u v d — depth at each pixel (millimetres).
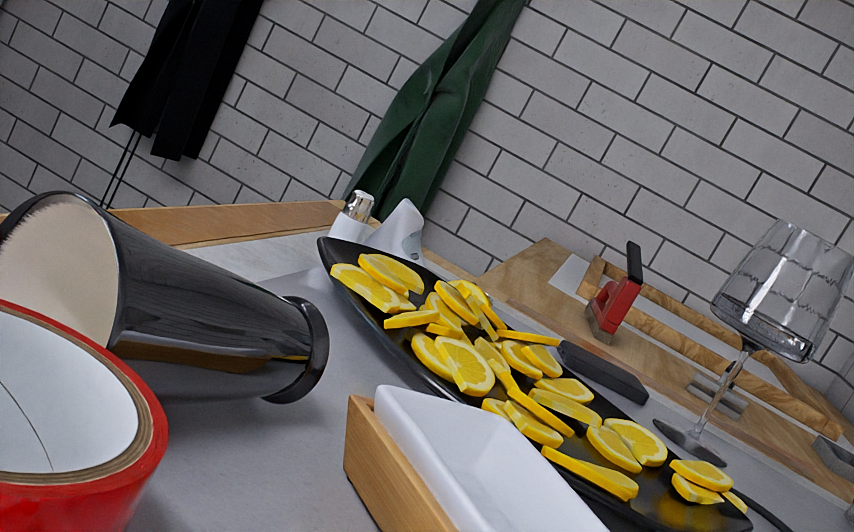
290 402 446
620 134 2220
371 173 2273
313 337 439
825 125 2116
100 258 379
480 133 2295
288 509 376
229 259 662
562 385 735
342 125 2372
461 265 2337
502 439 455
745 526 594
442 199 2332
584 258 2267
